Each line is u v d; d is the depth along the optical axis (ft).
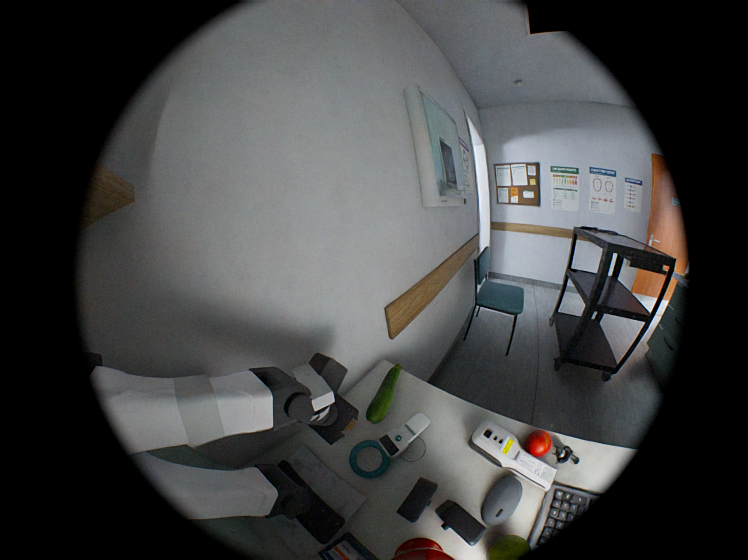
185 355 0.469
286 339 0.960
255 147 0.600
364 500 0.497
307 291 1.040
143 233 0.272
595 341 2.066
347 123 0.965
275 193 0.768
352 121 0.989
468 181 3.378
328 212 1.052
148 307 0.319
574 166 3.124
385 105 1.174
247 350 0.762
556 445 0.432
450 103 2.358
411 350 2.331
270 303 0.861
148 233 0.294
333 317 1.229
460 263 3.226
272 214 0.786
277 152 0.700
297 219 0.905
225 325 0.660
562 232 4.581
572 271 2.984
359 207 1.236
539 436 0.492
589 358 1.845
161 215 0.332
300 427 1.068
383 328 1.719
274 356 0.900
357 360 1.502
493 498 0.321
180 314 0.462
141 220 0.251
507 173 5.423
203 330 0.562
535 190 4.849
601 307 1.499
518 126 4.022
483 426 0.745
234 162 0.547
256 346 0.806
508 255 6.958
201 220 0.502
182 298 0.471
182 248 0.450
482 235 7.161
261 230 0.758
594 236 1.646
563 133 2.795
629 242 1.052
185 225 0.442
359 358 1.518
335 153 0.975
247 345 0.762
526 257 6.299
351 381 1.484
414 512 0.311
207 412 0.228
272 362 0.890
